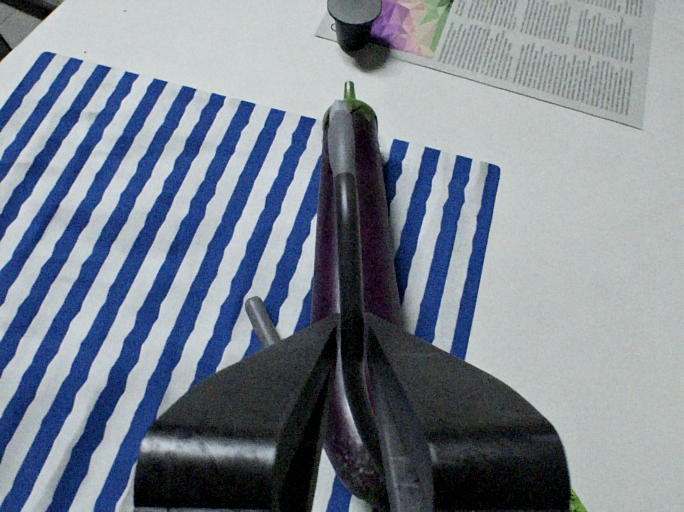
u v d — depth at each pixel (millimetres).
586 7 377
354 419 146
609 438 251
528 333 271
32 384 249
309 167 308
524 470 67
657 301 282
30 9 1477
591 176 315
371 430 146
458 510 68
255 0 366
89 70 332
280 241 287
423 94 336
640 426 254
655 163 321
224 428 71
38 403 246
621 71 351
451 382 89
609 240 297
